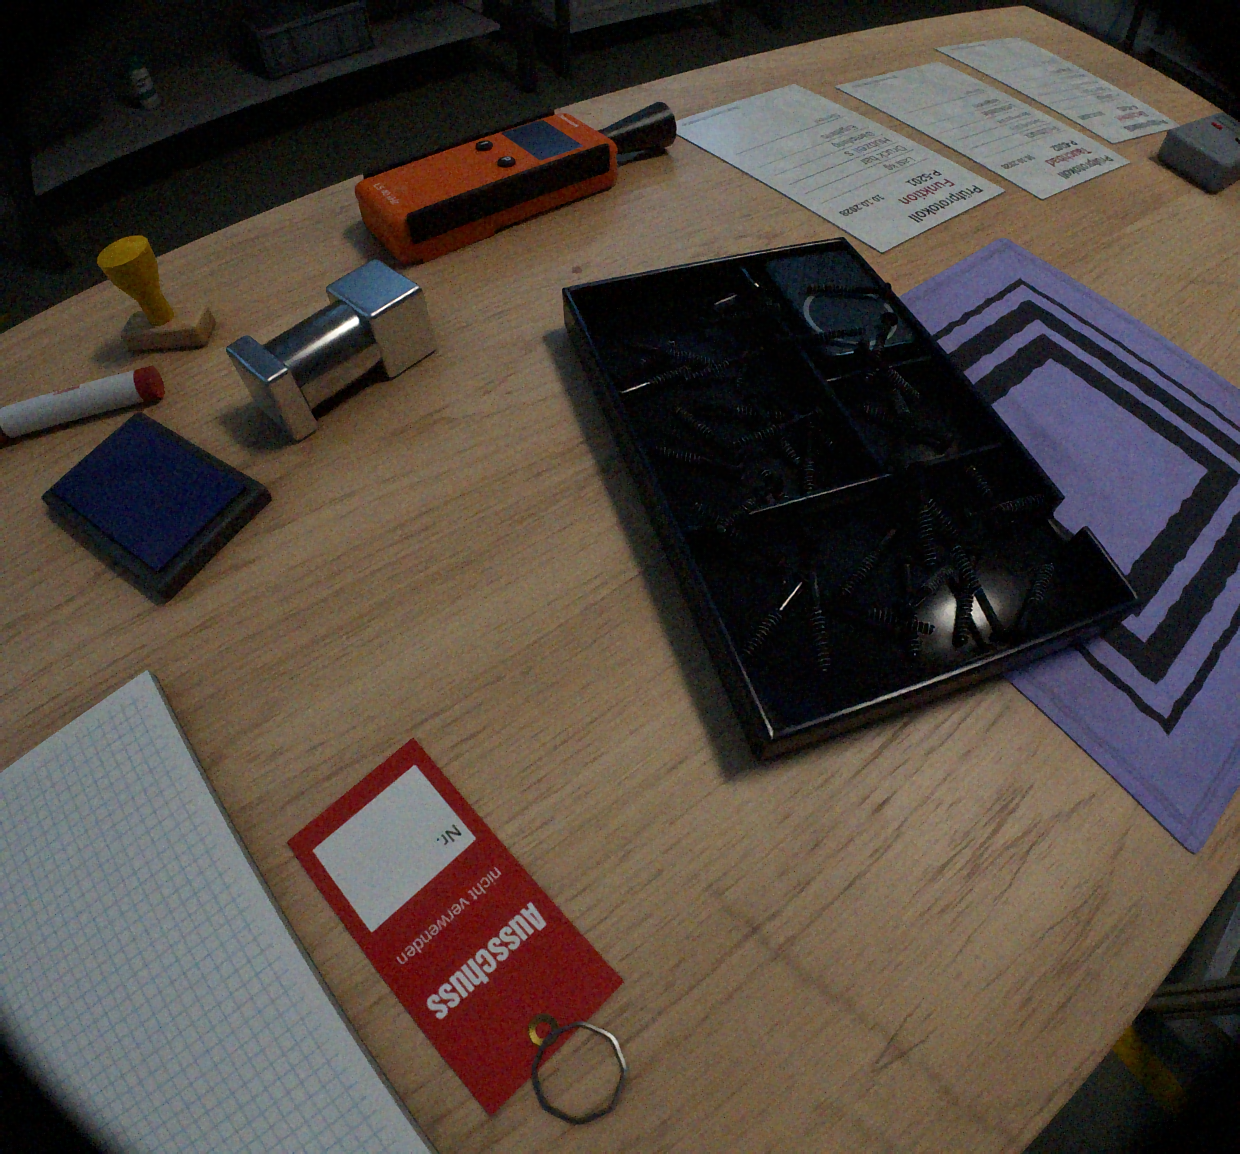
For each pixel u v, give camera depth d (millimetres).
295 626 268
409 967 204
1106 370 352
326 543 289
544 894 217
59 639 263
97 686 253
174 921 203
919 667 249
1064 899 214
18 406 313
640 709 251
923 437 290
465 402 334
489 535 292
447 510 299
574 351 354
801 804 233
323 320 309
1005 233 423
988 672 242
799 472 303
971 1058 190
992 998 199
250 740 243
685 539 260
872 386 324
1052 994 199
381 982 202
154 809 222
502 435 322
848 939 210
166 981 193
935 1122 181
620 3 2605
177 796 225
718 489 298
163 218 2056
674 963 207
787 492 297
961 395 312
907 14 3131
